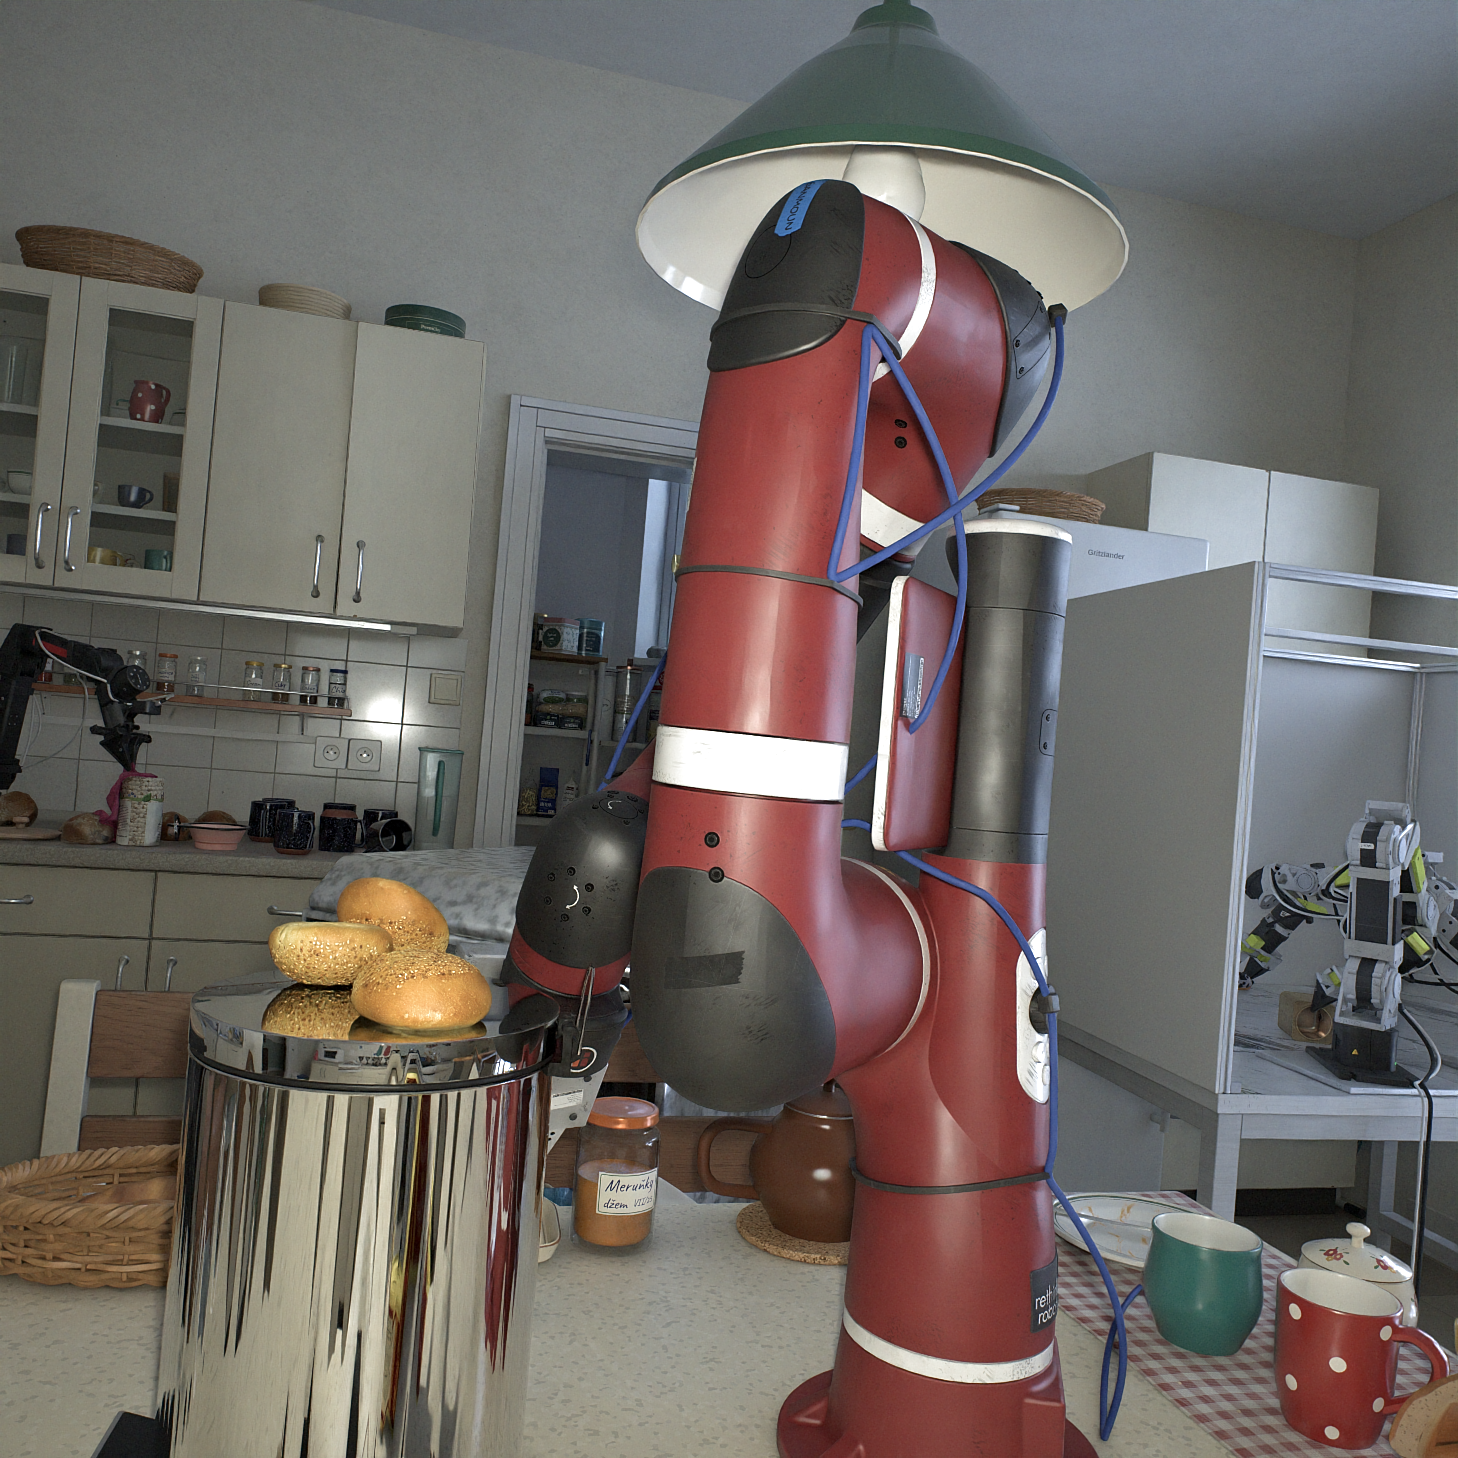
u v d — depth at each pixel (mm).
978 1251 760
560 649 4400
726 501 657
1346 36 3025
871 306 661
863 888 755
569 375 3431
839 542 643
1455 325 3705
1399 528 3847
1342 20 2964
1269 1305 1101
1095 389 3863
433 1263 639
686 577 673
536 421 3392
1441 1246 2855
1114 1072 2196
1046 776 800
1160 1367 965
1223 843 1921
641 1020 678
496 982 800
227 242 3196
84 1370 837
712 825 644
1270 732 3034
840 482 652
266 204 3221
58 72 3090
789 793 646
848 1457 768
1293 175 3722
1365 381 4036
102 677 2742
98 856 2579
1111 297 3875
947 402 760
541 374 3410
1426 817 3070
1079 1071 3097
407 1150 631
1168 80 3275
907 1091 798
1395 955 2072
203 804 3183
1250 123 3453
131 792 2664
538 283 3407
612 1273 1058
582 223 3438
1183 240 3942
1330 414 4093
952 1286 757
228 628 3196
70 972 2584
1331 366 4093
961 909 788
